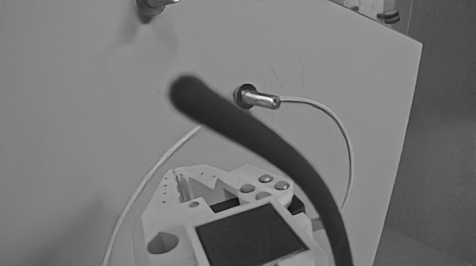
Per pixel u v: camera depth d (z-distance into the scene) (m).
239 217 0.114
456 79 1.548
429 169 1.624
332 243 0.085
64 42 0.246
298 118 0.389
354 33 0.415
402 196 1.722
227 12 0.316
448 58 1.582
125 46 0.272
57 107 0.252
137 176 0.298
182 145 0.317
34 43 0.234
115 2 0.261
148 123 0.295
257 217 0.112
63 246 0.271
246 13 0.328
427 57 1.667
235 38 0.326
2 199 0.239
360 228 0.499
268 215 0.112
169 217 0.148
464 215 1.472
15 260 0.250
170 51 0.294
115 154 0.284
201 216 0.145
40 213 0.257
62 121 0.256
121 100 0.279
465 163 1.491
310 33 0.376
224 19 0.316
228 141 0.344
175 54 0.297
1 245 0.243
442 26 1.610
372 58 0.442
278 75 0.363
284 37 0.358
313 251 0.094
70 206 0.270
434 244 1.566
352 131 0.446
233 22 0.322
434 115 1.624
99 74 0.265
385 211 0.529
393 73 0.474
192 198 0.203
